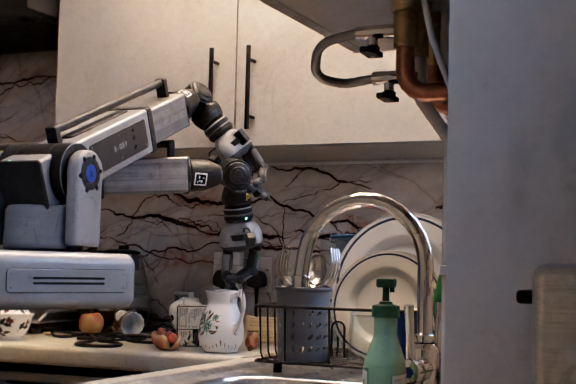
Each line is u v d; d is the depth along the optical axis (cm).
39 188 171.5
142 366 213.2
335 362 180.7
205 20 247.1
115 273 172.4
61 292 164.7
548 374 85.7
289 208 270.8
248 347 221.4
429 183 256.3
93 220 176.4
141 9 254.5
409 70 120.9
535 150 106.9
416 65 126.5
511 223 107.4
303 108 235.3
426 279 146.6
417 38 121.6
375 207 150.7
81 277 167.5
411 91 120.5
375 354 127.8
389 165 260.8
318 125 233.5
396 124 226.2
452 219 109.9
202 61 246.6
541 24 107.7
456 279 109.2
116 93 255.5
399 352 129.2
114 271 172.3
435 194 255.5
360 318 190.7
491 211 108.3
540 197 106.4
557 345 85.6
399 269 190.2
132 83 253.9
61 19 263.8
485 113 109.3
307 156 257.9
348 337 189.0
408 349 140.7
